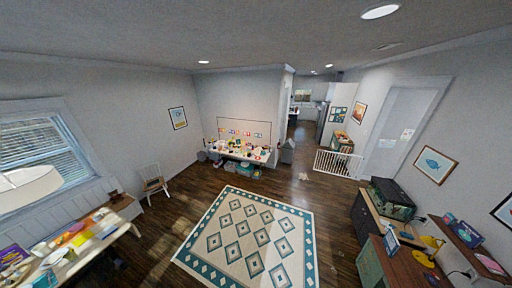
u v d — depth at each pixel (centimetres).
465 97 140.4
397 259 144.7
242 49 157.2
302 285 177.4
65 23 87.9
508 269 97.0
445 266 135.5
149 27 93.8
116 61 231.0
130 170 285.6
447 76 156.9
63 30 99.1
